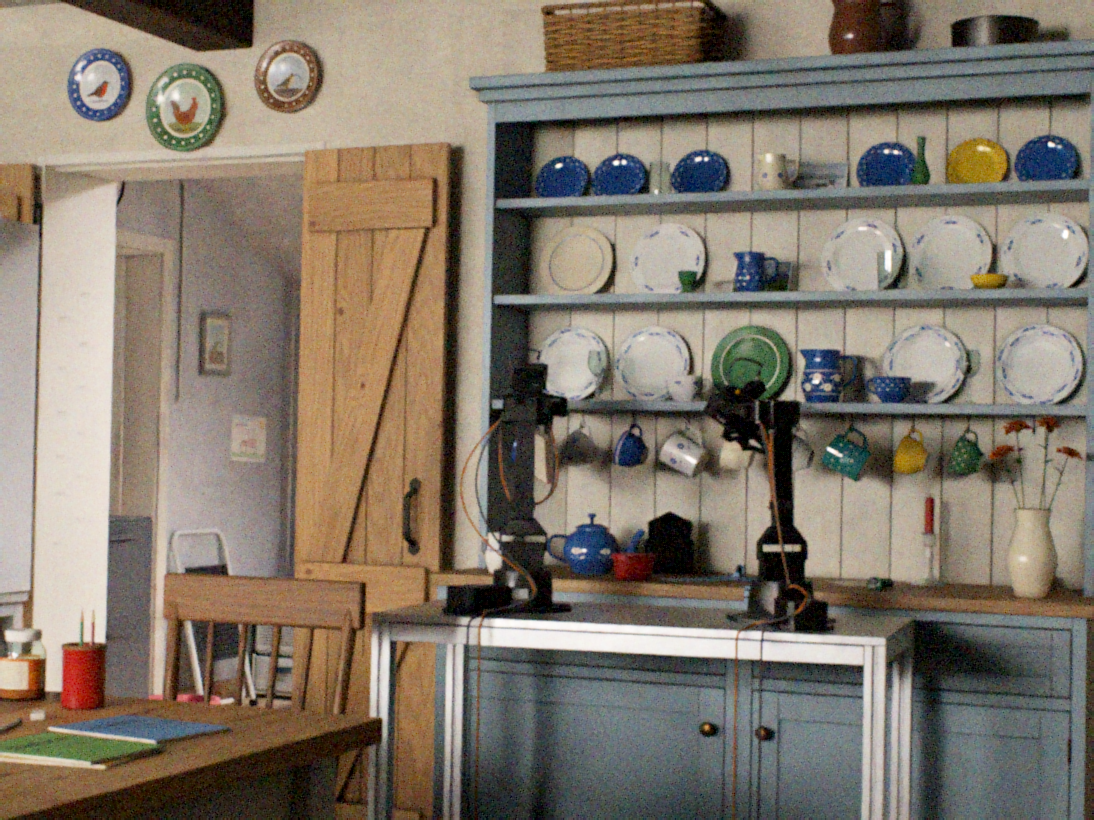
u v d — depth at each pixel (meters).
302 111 5.187
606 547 4.535
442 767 4.466
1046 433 4.390
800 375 4.615
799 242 4.625
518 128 4.825
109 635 5.996
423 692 4.907
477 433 4.959
